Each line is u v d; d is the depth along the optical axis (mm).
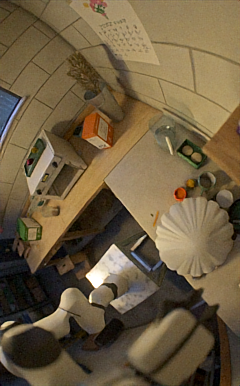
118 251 753
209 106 363
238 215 412
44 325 287
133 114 820
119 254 748
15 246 1204
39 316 1980
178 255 404
